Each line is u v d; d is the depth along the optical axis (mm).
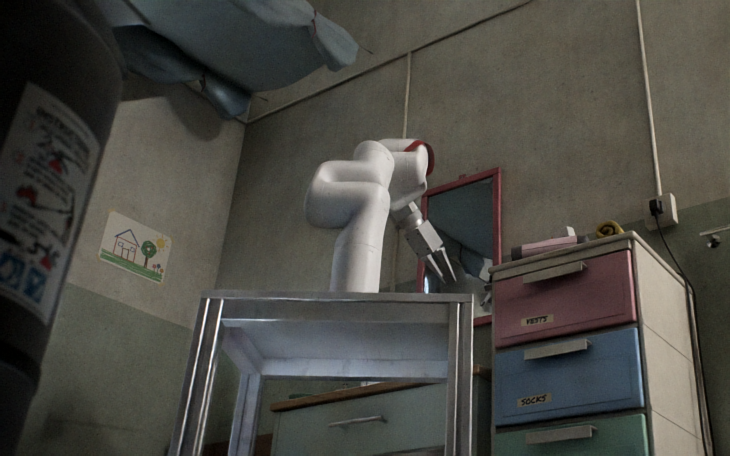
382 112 3105
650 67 2453
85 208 623
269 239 3159
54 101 580
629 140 2378
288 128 3423
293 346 1555
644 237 2205
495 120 2734
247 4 2729
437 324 1330
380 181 1691
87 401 2644
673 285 1917
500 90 2785
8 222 527
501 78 2808
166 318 2992
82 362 2665
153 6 2882
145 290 2946
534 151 2572
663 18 2509
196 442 1228
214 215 3326
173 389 2937
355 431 1966
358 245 1536
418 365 1602
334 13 3617
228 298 1348
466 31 3030
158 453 2816
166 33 3067
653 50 2476
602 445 1589
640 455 1538
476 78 2882
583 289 1769
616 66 2532
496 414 1758
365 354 1589
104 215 2883
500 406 1761
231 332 1402
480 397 1822
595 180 2384
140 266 2953
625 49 2542
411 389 1924
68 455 2543
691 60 2377
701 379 1910
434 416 1852
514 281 1888
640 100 2420
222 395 2912
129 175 3019
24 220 539
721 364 1932
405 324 1333
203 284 3182
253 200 3337
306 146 3292
